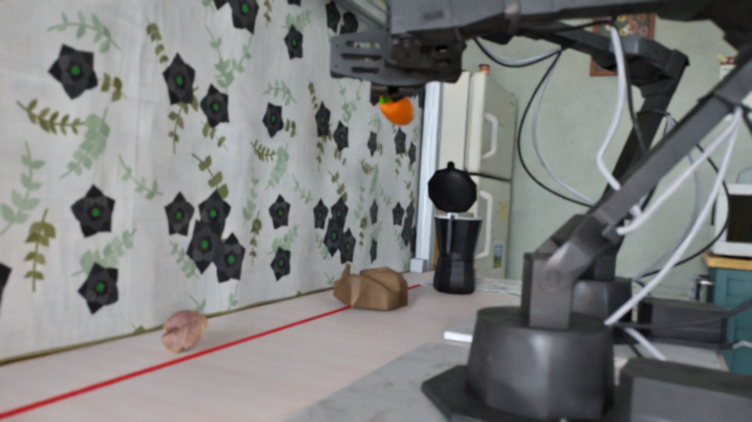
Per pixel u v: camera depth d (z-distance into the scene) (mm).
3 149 632
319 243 1235
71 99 697
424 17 568
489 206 2389
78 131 707
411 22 570
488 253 2395
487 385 542
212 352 738
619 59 586
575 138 2852
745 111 523
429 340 869
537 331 520
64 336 710
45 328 690
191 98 876
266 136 1045
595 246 531
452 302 1205
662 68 924
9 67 632
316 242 1222
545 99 2910
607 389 541
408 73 691
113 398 562
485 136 2431
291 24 1086
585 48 947
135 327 799
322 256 1250
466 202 1255
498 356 536
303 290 1182
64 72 688
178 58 845
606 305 899
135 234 790
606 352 534
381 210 1500
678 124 565
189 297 903
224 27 928
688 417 476
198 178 902
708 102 536
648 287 551
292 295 1144
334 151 1261
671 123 943
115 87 749
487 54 965
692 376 509
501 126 2649
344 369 700
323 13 1181
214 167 931
